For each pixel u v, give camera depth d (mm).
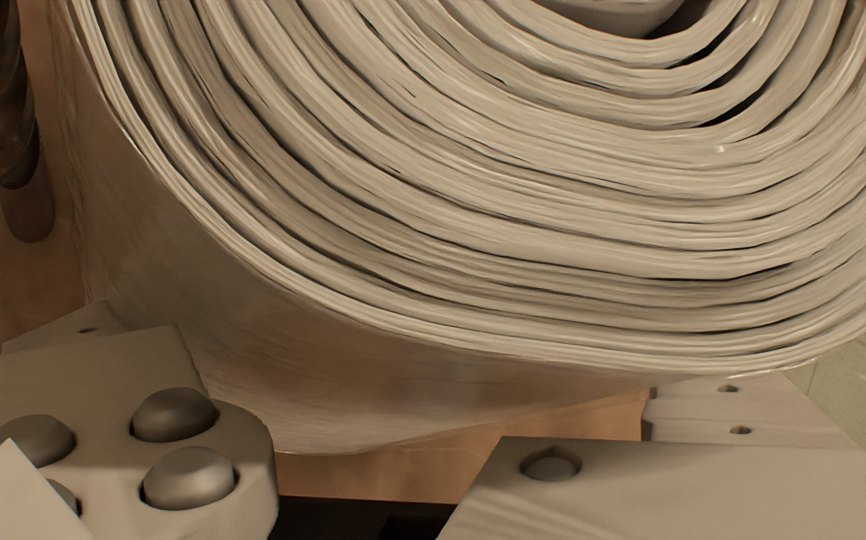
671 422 118
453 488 237
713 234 81
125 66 80
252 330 103
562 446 97
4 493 59
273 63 77
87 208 141
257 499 88
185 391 98
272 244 80
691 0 95
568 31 83
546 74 82
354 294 81
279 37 77
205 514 84
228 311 101
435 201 78
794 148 82
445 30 81
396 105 78
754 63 85
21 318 224
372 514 99
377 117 78
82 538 61
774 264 83
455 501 237
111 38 80
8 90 154
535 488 92
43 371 108
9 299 224
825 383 1189
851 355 1198
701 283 85
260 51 78
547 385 100
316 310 84
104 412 99
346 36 76
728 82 89
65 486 87
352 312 81
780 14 88
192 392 97
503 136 77
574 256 80
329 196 80
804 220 83
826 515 85
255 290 88
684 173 80
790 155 82
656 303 84
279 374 120
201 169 80
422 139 78
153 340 112
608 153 79
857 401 1194
